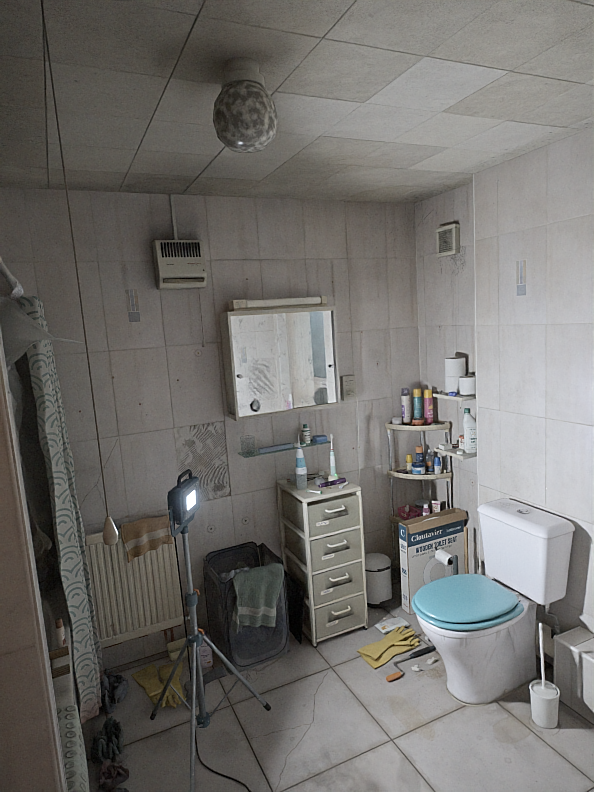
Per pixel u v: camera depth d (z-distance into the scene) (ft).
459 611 7.283
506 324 8.305
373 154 7.150
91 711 7.504
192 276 8.509
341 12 3.783
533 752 6.749
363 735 7.185
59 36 3.859
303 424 9.845
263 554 9.720
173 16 3.699
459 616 7.175
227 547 9.630
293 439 9.966
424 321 10.727
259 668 8.705
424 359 10.876
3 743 2.909
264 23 3.855
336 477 9.530
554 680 7.631
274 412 9.223
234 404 8.930
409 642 8.877
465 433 9.497
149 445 8.839
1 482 2.767
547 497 7.995
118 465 8.661
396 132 6.349
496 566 8.275
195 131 5.881
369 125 6.054
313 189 8.842
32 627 2.906
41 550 7.890
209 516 9.420
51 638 6.830
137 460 8.782
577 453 7.432
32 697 2.946
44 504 7.476
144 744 7.288
